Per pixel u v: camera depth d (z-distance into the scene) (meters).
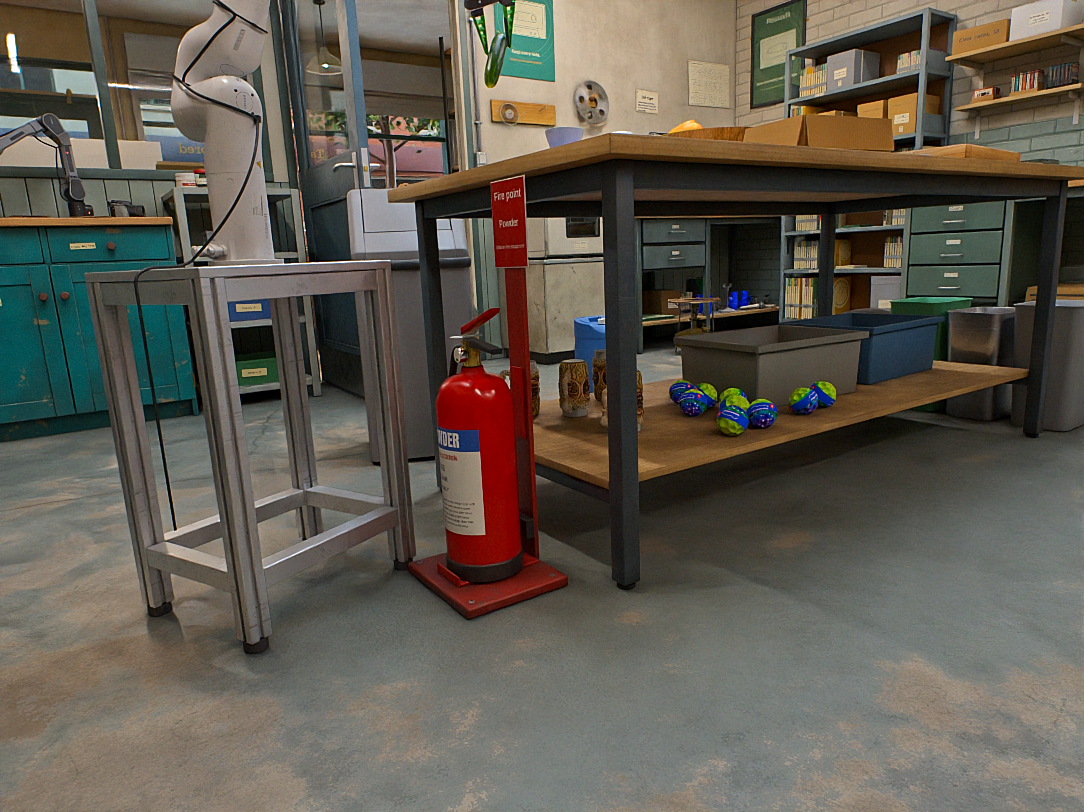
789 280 4.905
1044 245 2.143
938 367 2.365
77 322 2.873
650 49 4.889
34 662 1.194
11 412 2.799
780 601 1.287
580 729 0.964
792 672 1.072
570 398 1.858
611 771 0.883
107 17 6.509
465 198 1.623
